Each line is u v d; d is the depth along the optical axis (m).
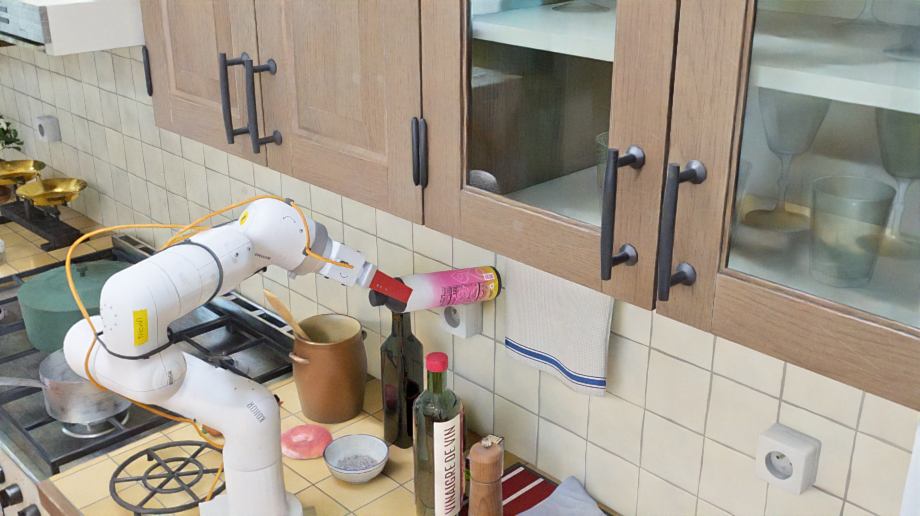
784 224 1.088
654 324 1.359
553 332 1.442
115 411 1.755
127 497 1.551
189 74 1.436
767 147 1.157
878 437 1.155
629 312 1.387
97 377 1.146
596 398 1.481
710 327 0.868
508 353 1.524
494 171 1.161
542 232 0.989
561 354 1.433
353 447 1.635
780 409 1.245
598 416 1.488
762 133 1.157
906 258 0.995
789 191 1.152
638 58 0.847
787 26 0.993
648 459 1.436
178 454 1.664
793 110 1.121
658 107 0.845
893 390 0.757
